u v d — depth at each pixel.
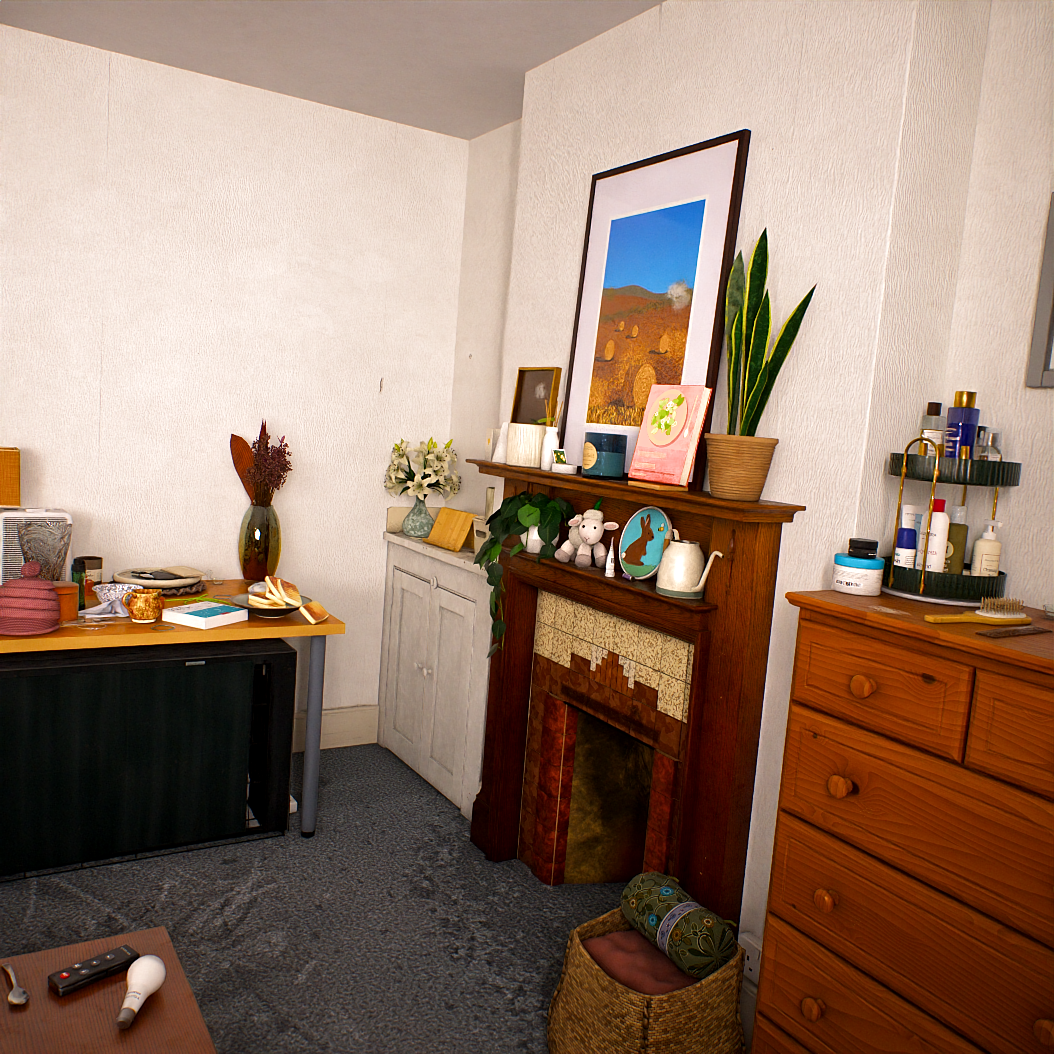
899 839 1.653
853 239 2.017
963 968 1.549
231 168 3.513
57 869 2.839
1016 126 1.962
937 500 1.868
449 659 3.571
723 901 2.246
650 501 2.339
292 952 2.507
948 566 1.942
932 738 1.600
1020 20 1.956
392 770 3.819
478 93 3.394
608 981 1.974
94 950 1.599
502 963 2.532
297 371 3.743
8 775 2.690
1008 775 1.487
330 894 2.818
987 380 2.012
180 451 3.553
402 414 3.999
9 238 3.177
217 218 3.511
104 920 2.588
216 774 3.016
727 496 2.123
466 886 2.929
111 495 3.449
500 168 3.767
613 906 2.877
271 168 3.587
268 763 3.096
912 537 1.918
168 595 3.292
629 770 2.990
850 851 1.747
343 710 4.023
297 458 3.790
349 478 3.915
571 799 2.963
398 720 3.960
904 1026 1.644
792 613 2.153
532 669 3.071
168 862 2.933
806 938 1.838
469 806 3.405
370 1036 2.197
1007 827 1.487
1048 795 1.437
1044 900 1.437
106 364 3.382
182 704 2.927
